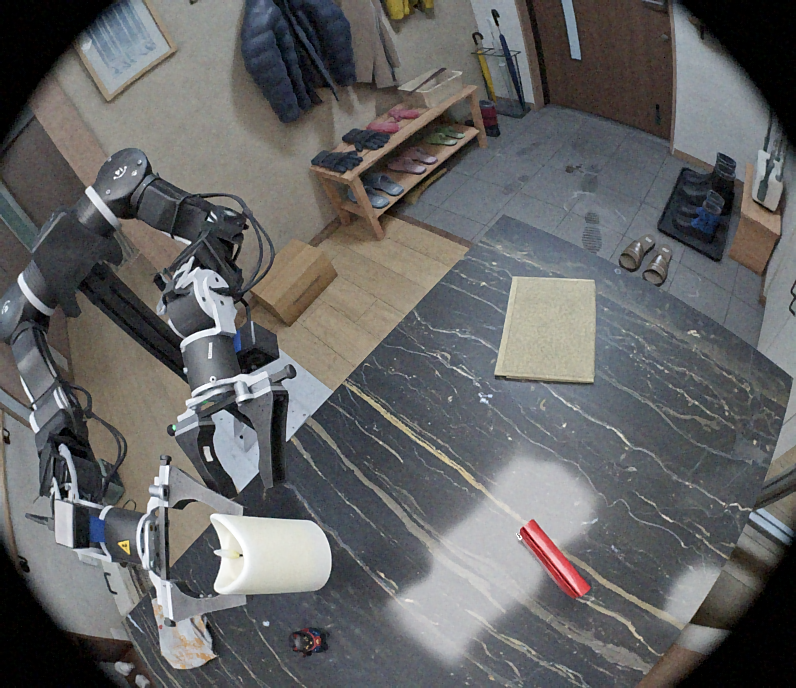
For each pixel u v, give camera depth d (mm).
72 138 936
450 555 506
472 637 429
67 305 487
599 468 506
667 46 1321
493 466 559
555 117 2255
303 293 1848
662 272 1391
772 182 952
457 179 2117
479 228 1864
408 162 2063
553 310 652
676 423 494
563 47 1881
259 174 1680
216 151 1466
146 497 1595
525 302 677
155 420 1836
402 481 587
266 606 522
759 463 399
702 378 511
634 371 561
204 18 1044
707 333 543
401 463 603
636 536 434
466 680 391
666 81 1534
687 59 1201
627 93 1835
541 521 495
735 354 503
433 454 596
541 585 444
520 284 700
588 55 1804
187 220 547
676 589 364
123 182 487
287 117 1506
